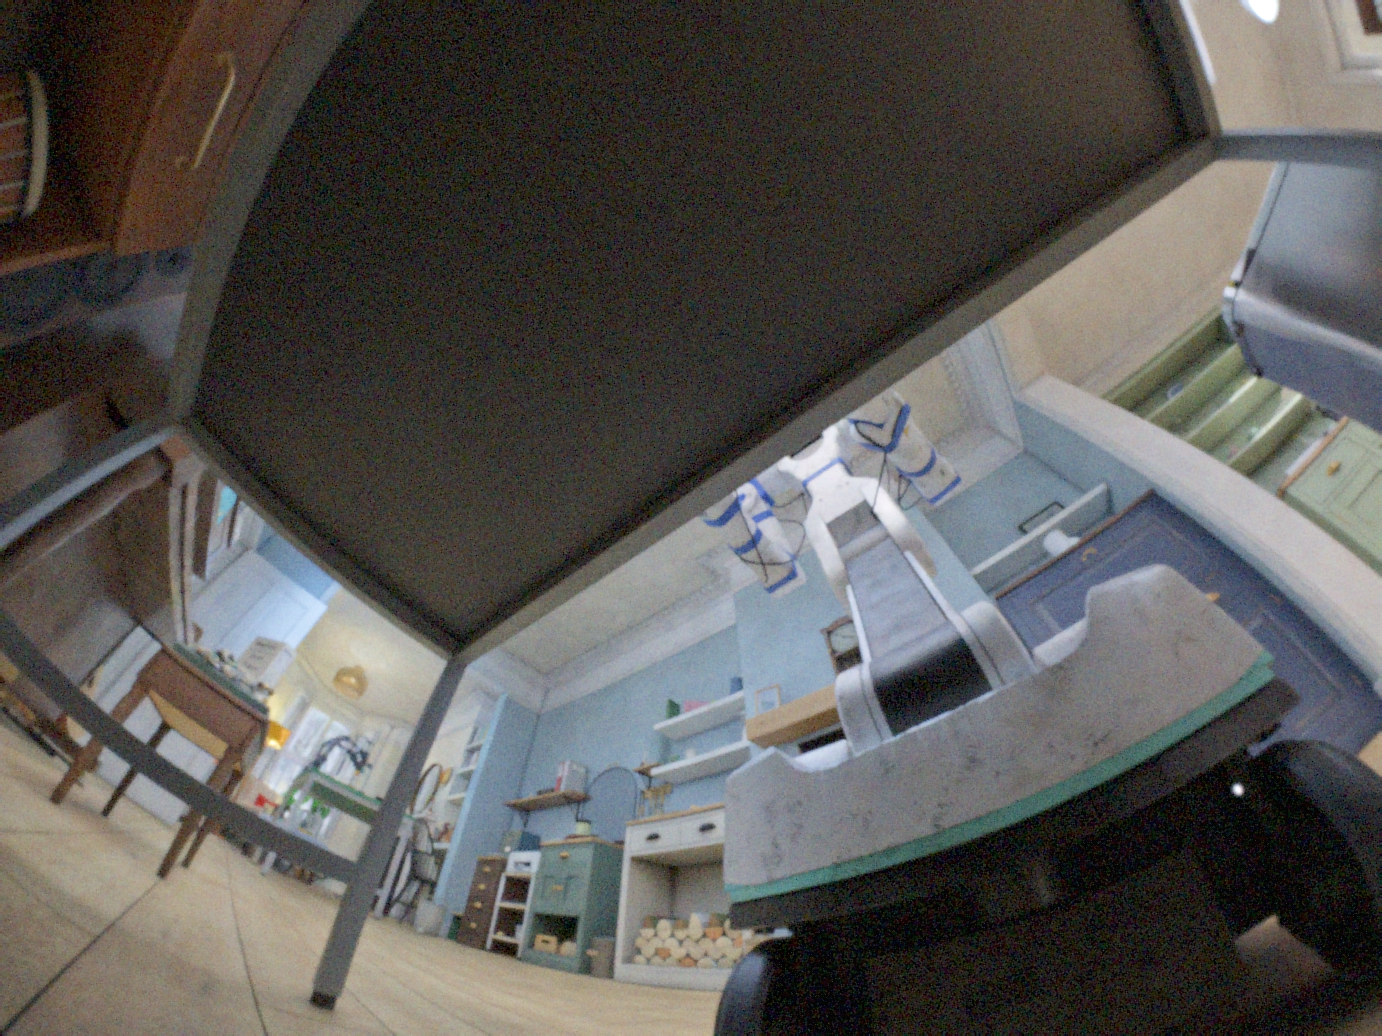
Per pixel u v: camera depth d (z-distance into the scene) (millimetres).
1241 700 133
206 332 411
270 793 3613
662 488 580
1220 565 867
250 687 782
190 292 350
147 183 222
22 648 158
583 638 4040
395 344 459
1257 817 94
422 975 638
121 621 788
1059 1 191
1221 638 167
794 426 484
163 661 579
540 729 4052
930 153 330
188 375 428
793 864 274
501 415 519
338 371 475
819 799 297
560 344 468
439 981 629
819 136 333
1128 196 283
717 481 528
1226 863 123
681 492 557
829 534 835
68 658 533
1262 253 237
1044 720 213
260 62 235
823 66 290
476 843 2833
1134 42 188
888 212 372
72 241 176
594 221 390
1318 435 782
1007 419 2367
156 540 625
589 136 339
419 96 297
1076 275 1845
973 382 2471
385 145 323
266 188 324
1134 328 1960
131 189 206
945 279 408
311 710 4939
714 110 324
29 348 247
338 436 532
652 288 432
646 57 292
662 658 3576
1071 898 192
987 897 192
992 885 194
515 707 4075
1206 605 193
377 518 619
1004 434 2543
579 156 351
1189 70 166
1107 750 171
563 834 2747
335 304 423
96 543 551
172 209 285
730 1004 205
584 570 619
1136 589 237
